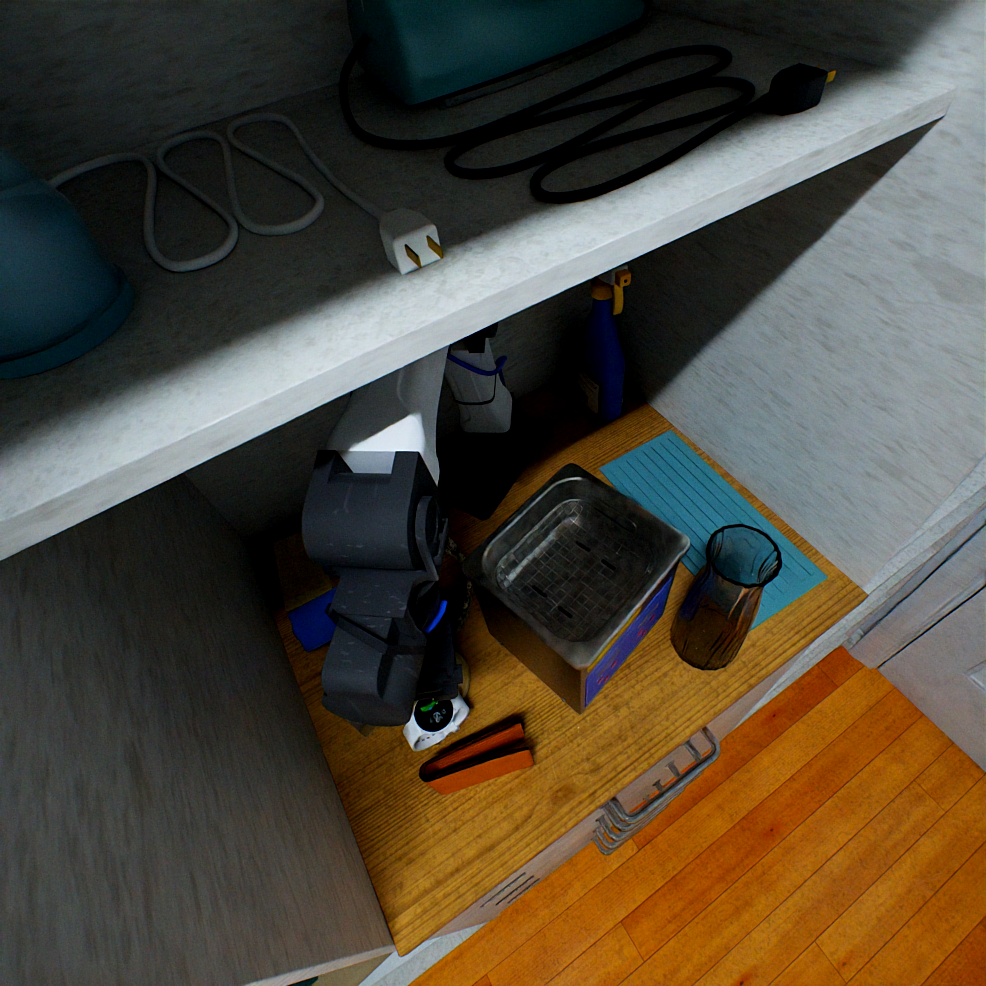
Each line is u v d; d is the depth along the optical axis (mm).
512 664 669
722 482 792
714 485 791
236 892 322
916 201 426
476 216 324
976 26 346
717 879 1238
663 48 470
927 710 1371
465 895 536
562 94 413
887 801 1293
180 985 243
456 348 529
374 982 1124
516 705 640
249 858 356
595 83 425
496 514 803
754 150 340
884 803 1291
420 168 372
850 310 518
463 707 596
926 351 475
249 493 767
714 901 1215
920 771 1322
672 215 306
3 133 411
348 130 428
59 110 419
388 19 385
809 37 434
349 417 349
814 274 532
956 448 493
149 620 398
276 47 465
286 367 256
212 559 618
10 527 220
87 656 306
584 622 563
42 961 188
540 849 553
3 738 223
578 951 1187
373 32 409
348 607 342
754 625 663
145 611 400
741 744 1398
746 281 609
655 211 307
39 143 425
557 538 625
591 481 588
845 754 1360
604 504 581
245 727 461
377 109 450
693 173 330
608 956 1177
